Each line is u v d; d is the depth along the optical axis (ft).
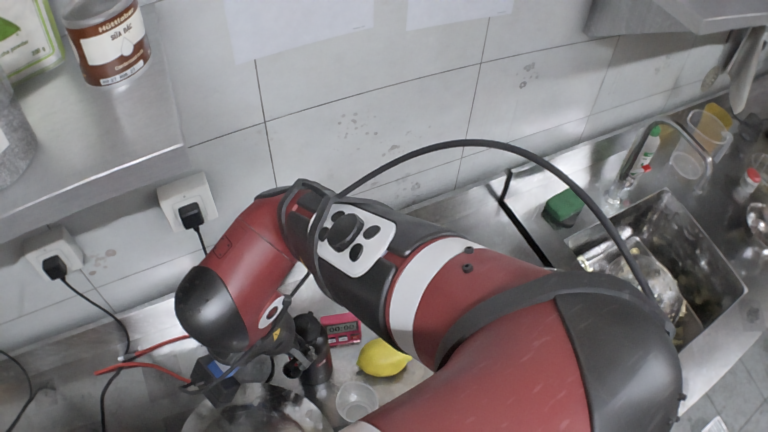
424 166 3.369
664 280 4.180
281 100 2.412
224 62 2.092
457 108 3.063
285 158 2.729
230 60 2.099
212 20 1.904
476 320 0.792
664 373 0.611
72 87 1.384
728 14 1.979
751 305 3.420
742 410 5.326
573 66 3.255
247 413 2.220
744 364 5.768
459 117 3.139
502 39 2.759
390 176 3.281
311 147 2.756
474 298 0.861
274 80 2.300
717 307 3.927
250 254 1.672
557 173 0.953
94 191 1.179
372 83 2.599
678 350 4.016
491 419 0.561
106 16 1.182
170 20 1.806
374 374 2.999
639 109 4.206
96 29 1.191
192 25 1.875
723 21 1.965
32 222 1.132
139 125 1.265
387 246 1.118
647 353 0.619
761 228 3.891
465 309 0.859
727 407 5.384
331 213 1.345
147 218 2.559
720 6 2.026
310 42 2.222
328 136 2.752
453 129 3.205
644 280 0.814
